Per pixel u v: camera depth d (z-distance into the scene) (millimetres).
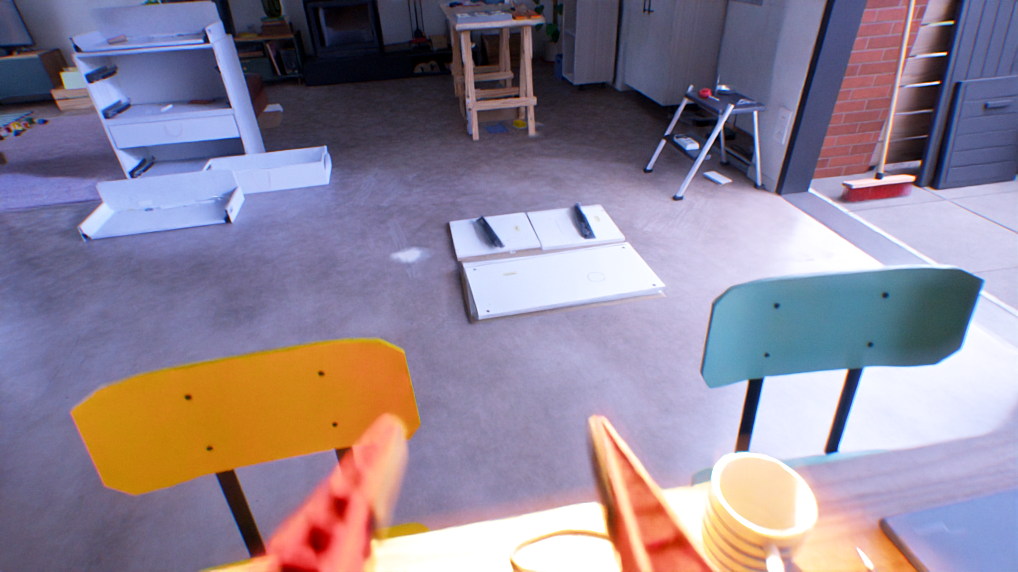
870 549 491
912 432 1489
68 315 2191
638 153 3425
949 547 475
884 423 1520
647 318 1981
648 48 4128
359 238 2633
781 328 799
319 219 2838
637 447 1493
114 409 649
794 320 795
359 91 5239
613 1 4416
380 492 123
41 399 1778
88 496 1448
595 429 143
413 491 1410
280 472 1483
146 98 3492
